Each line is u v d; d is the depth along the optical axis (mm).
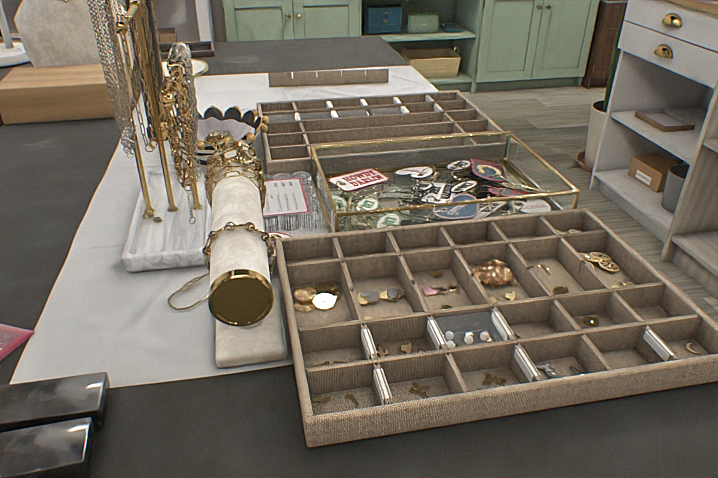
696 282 2138
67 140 903
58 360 492
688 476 400
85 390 428
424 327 506
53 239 656
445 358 460
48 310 547
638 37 2304
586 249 625
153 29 828
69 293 570
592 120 2858
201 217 670
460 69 4139
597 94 4008
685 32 2063
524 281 568
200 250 601
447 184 757
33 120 961
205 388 466
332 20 3562
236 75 1202
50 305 554
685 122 2431
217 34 3883
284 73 1126
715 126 1973
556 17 3839
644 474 401
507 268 580
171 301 561
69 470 377
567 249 594
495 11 3737
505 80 3985
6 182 778
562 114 3663
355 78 1153
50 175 797
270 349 485
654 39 2218
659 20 2182
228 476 398
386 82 1167
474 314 510
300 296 553
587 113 3681
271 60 1306
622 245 597
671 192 2348
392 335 504
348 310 543
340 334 491
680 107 2631
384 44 1438
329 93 1106
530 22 3821
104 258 624
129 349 503
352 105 998
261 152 867
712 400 458
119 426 433
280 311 531
